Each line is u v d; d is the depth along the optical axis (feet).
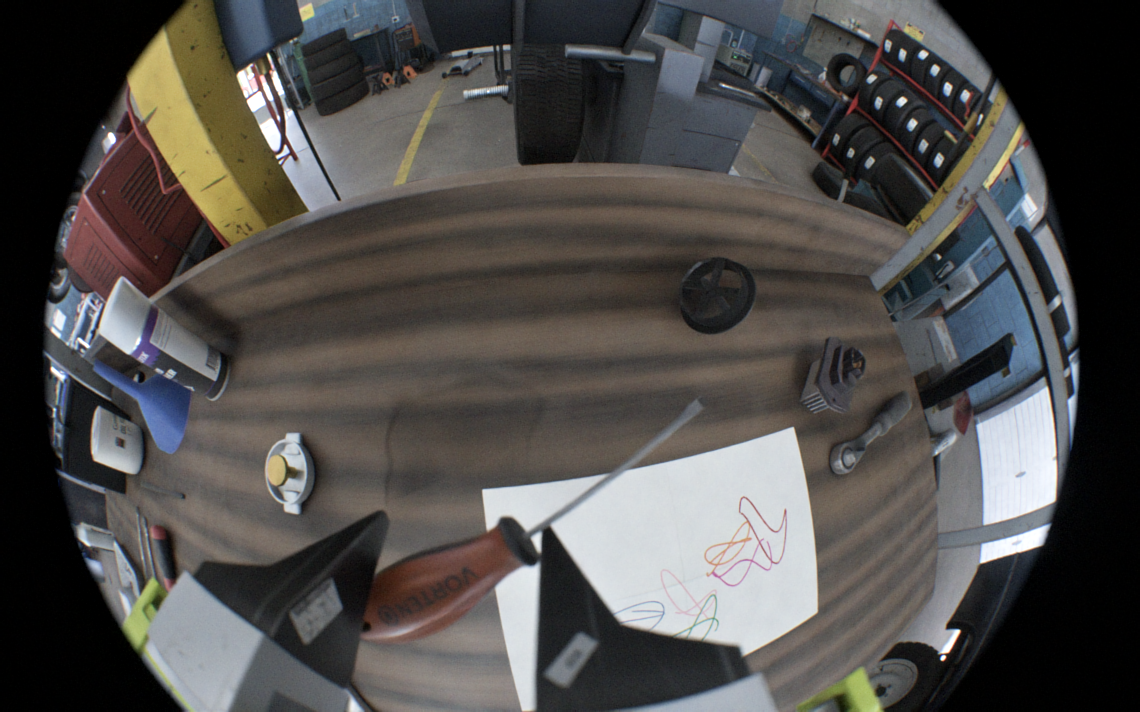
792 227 0.844
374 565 0.234
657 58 1.471
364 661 0.477
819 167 6.511
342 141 6.703
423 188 0.617
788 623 0.553
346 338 0.883
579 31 1.242
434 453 0.761
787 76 8.907
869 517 0.676
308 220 0.584
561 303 0.961
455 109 7.168
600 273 1.017
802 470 0.762
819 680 0.408
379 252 0.752
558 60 1.901
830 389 0.728
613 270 1.010
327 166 6.085
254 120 0.625
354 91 7.806
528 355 0.886
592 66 2.609
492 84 8.173
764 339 0.948
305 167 6.207
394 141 6.397
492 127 6.552
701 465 0.773
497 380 0.852
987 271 2.824
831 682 0.384
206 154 0.457
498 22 1.092
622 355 0.899
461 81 8.472
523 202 0.703
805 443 0.801
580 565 0.662
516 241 0.826
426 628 0.205
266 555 0.561
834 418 0.836
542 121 2.338
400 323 0.912
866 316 1.046
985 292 3.093
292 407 0.775
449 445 0.773
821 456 0.781
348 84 7.320
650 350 0.909
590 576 0.650
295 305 0.849
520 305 0.953
